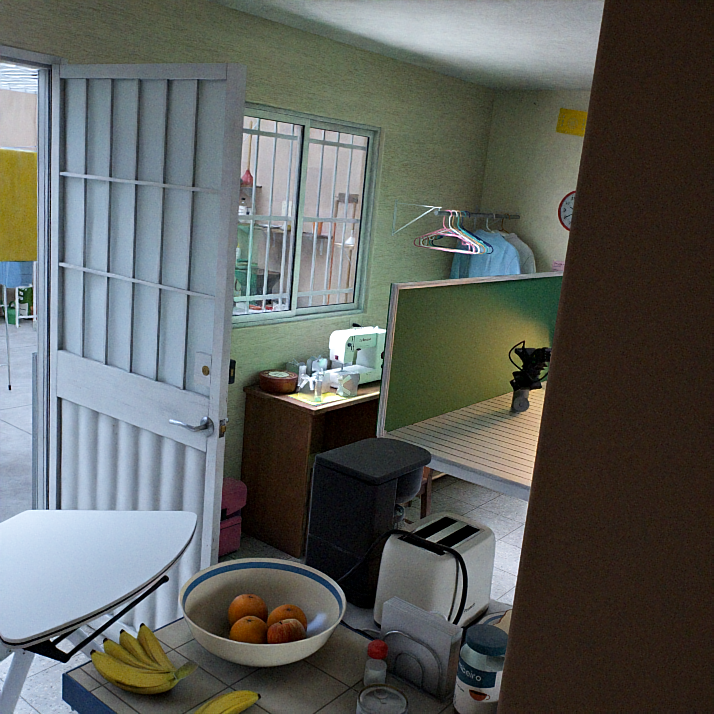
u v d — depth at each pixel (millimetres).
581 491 313
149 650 1367
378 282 4558
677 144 275
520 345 3746
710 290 274
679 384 284
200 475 2591
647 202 284
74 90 2729
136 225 2623
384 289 4619
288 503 3771
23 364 6748
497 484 2643
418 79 4448
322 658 1462
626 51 282
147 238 2610
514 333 3668
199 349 2535
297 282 4059
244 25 3394
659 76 276
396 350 2914
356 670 1436
